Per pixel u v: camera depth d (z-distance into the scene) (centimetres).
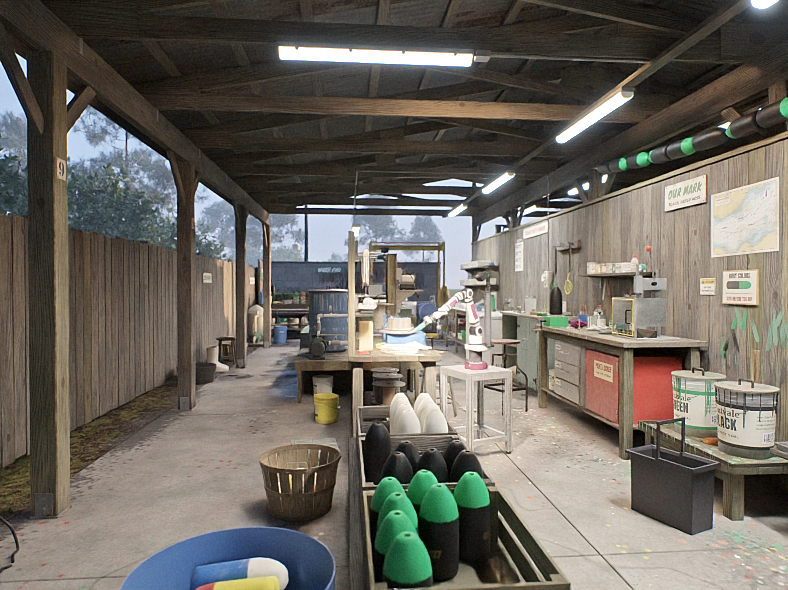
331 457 314.4
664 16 347.1
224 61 444.2
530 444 422.8
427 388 355.9
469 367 400.4
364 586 165.6
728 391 300.3
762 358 336.8
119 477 348.9
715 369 379.5
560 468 367.0
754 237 342.8
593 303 567.3
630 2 472.1
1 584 223.5
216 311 935.2
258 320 1159.4
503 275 893.8
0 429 352.5
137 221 997.5
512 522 175.1
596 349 431.0
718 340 376.5
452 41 335.0
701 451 304.4
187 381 535.6
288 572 177.0
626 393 384.0
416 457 216.3
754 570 235.1
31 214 283.8
